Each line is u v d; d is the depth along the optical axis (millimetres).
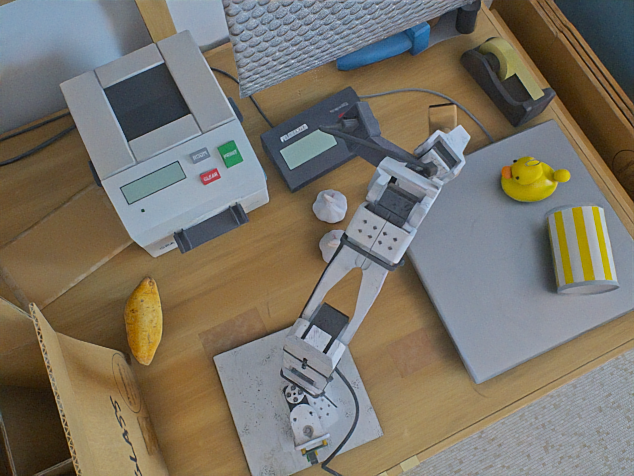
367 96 878
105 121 706
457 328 733
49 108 895
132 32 831
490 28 921
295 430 647
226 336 766
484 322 735
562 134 821
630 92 1072
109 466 536
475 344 726
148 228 701
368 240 475
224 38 935
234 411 724
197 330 769
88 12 762
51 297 783
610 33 1056
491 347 725
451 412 733
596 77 971
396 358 755
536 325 734
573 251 699
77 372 555
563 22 1008
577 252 696
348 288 786
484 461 1526
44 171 846
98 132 701
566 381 744
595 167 841
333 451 708
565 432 1548
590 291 732
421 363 752
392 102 878
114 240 810
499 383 744
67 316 776
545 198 789
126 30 822
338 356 497
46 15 736
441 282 753
